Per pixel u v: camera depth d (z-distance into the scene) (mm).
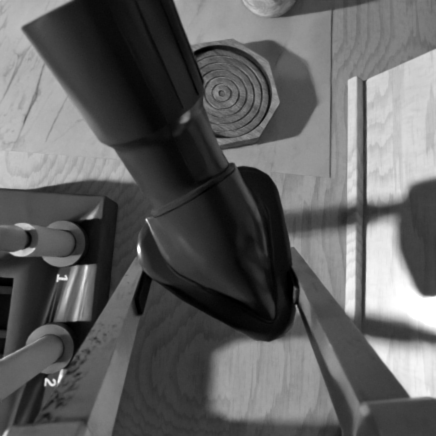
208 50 283
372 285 256
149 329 261
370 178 270
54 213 231
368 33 308
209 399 257
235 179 109
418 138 240
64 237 206
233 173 110
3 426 212
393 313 240
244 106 279
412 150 243
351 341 92
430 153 232
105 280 246
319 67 299
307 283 121
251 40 297
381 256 253
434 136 231
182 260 119
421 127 240
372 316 253
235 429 256
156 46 75
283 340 267
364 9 311
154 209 117
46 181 269
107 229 241
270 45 298
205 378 259
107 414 85
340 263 278
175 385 257
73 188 270
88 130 276
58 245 196
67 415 75
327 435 260
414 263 232
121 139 88
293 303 126
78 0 64
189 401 256
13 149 270
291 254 144
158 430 252
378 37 308
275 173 284
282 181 283
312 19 304
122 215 270
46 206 231
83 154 273
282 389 262
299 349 267
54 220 231
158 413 253
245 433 256
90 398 79
